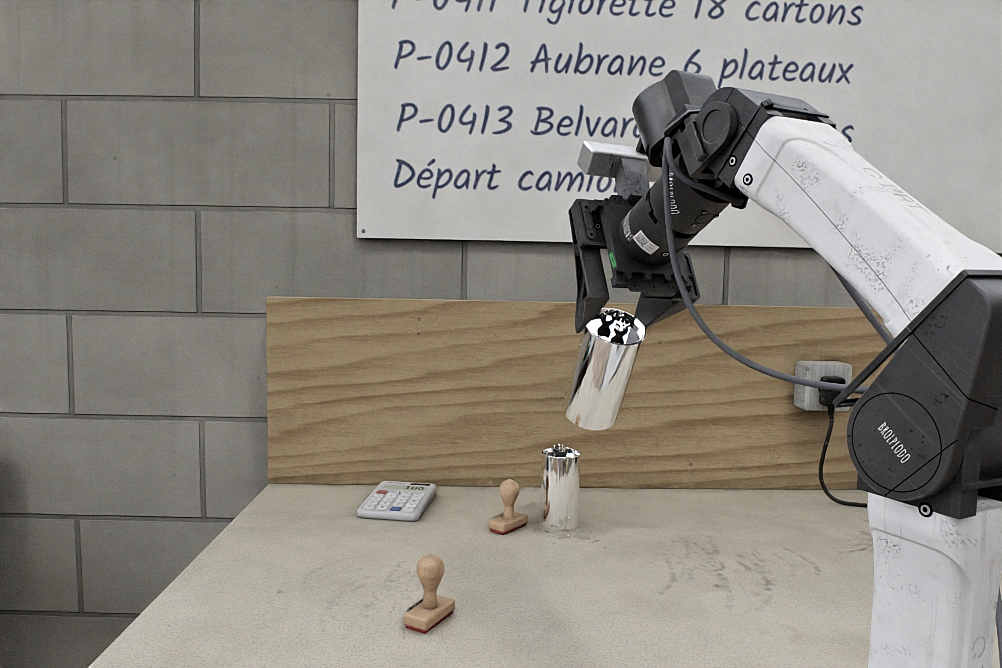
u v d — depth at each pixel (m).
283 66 1.328
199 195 1.346
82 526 1.397
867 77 1.339
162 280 1.358
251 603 0.843
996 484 0.375
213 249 1.355
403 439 1.313
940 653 0.388
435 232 1.346
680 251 0.673
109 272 1.354
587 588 0.905
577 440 1.321
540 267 1.373
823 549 1.045
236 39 1.322
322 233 1.357
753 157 0.493
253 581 0.903
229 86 1.329
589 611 0.843
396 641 0.765
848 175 0.440
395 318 1.293
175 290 1.360
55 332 1.362
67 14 1.310
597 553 1.019
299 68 1.329
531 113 1.331
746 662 0.734
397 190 1.337
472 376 1.306
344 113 1.338
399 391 1.305
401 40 1.313
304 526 1.102
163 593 0.862
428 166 1.335
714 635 0.790
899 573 0.408
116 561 1.405
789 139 0.470
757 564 0.988
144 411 1.380
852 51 1.334
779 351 1.315
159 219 1.348
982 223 1.369
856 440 0.410
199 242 1.353
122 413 1.379
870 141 1.350
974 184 1.362
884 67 1.338
